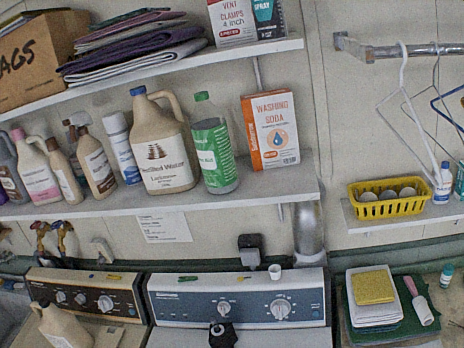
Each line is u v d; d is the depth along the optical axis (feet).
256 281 3.340
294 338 3.168
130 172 2.941
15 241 4.481
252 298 3.316
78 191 2.875
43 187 2.939
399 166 2.918
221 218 3.531
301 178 2.498
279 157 2.701
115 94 2.963
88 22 2.488
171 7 2.486
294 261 3.413
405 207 2.784
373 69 2.511
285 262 3.739
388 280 2.984
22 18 1.915
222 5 1.994
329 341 3.025
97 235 3.998
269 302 3.284
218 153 2.348
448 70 2.374
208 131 2.259
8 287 4.751
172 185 2.648
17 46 2.060
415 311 2.989
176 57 1.860
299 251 3.202
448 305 2.980
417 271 3.494
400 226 2.650
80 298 3.773
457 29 2.175
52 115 3.177
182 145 2.533
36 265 4.695
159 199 2.653
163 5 2.484
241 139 3.026
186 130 2.639
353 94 2.652
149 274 3.738
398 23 2.273
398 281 3.416
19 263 4.799
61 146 3.366
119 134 2.768
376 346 2.849
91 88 2.107
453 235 3.209
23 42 2.039
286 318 3.276
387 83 2.548
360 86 2.606
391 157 2.886
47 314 2.925
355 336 2.915
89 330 3.616
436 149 2.762
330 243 3.505
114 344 3.380
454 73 2.374
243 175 2.741
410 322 2.878
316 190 2.298
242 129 2.974
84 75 1.944
